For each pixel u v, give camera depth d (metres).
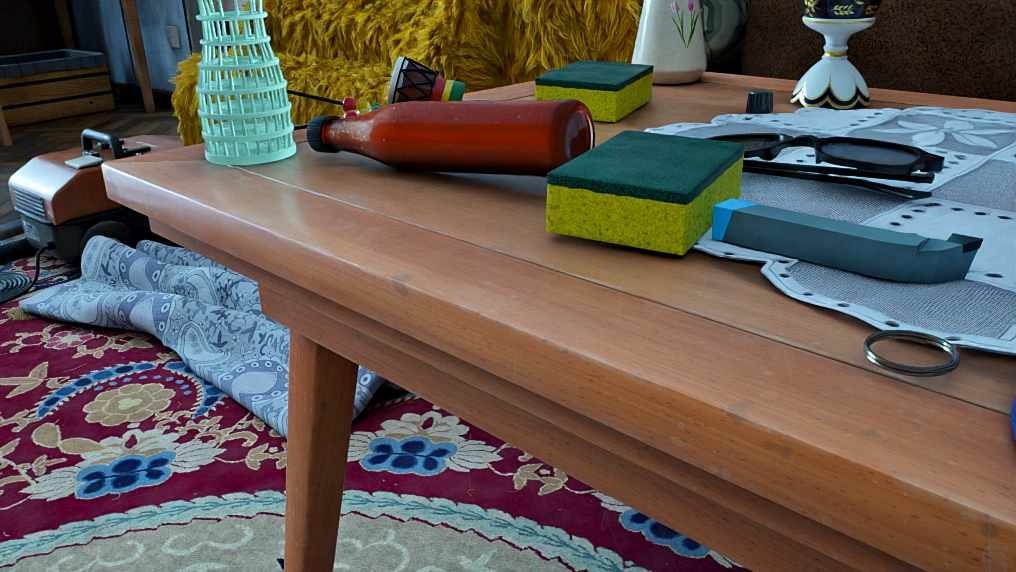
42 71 3.454
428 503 1.068
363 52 1.638
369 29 1.589
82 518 1.059
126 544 1.011
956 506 0.228
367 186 0.533
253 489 1.105
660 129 0.646
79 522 1.052
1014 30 0.947
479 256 0.410
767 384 0.288
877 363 0.292
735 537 0.368
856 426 0.262
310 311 0.580
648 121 0.689
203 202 0.508
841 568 0.334
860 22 0.687
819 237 0.375
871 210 0.451
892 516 0.242
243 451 1.188
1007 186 0.486
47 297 1.650
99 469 1.157
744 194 0.486
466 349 0.362
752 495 0.297
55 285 1.791
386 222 0.463
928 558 0.238
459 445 1.187
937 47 1.012
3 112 3.379
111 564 0.979
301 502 0.684
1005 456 0.245
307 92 1.578
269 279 0.510
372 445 1.193
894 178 0.475
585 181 0.407
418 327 0.383
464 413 0.485
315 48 1.743
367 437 1.213
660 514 0.396
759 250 0.401
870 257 0.362
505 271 0.391
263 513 1.058
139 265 1.642
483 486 1.097
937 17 1.001
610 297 0.360
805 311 0.343
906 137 0.599
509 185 0.526
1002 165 0.526
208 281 1.567
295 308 0.594
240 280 1.536
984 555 0.226
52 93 3.502
